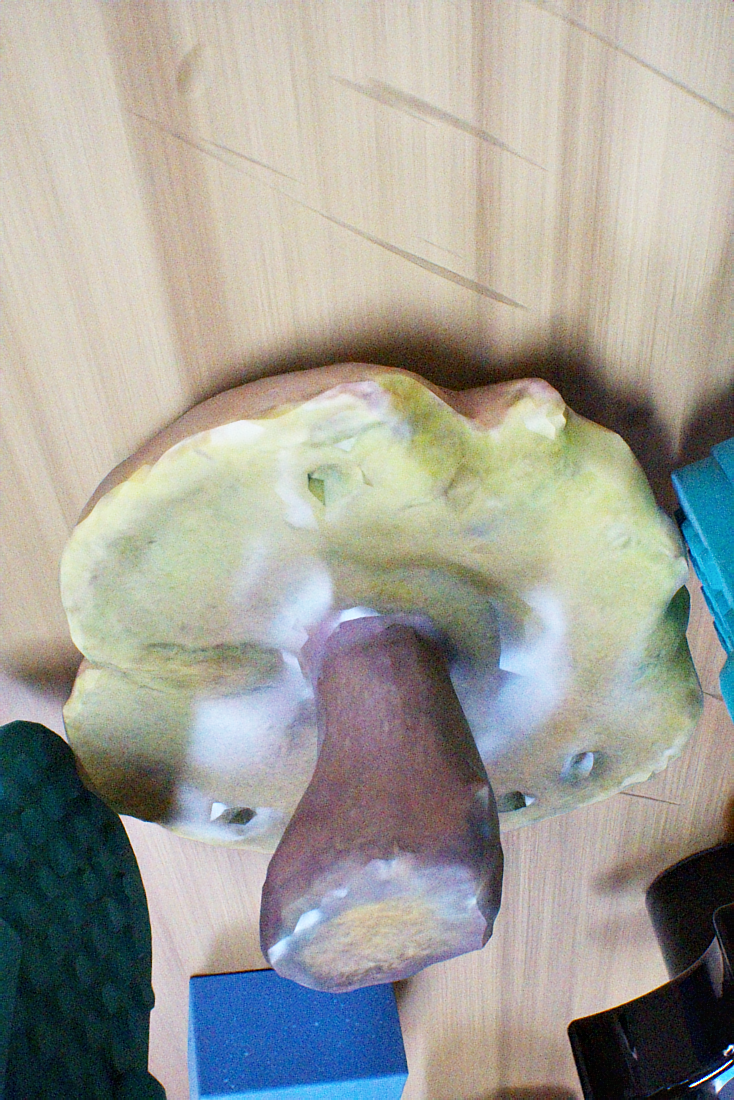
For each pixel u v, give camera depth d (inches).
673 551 4.11
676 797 6.44
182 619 4.15
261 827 5.04
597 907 7.17
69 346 3.96
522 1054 8.54
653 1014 6.63
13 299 3.81
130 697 4.43
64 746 4.84
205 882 6.36
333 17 3.34
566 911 7.15
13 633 4.85
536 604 4.18
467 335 4.15
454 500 3.74
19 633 4.86
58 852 4.45
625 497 3.94
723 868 6.77
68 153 3.50
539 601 4.17
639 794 6.36
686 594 4.50
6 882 4.07
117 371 4.05
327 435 3.60
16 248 3.69
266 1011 6.95
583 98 3.61
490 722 4.62
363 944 3.83
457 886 3.65
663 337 4.28
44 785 4.59
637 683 4.48
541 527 3.92
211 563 4.01
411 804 3.70
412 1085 8.65
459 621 4.28
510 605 4.26
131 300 3.87
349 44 3.40
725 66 3.60
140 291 3.85
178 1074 7.96
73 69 3.34
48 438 4.20
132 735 4.61
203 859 6.20
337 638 4.17
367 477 3.67
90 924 4.51
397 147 3.63
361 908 3.64
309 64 3.42
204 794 4.87
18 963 3.80
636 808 6.46
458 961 7.40
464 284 4.00
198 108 3.46
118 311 3.89
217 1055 6.78
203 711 4.47
